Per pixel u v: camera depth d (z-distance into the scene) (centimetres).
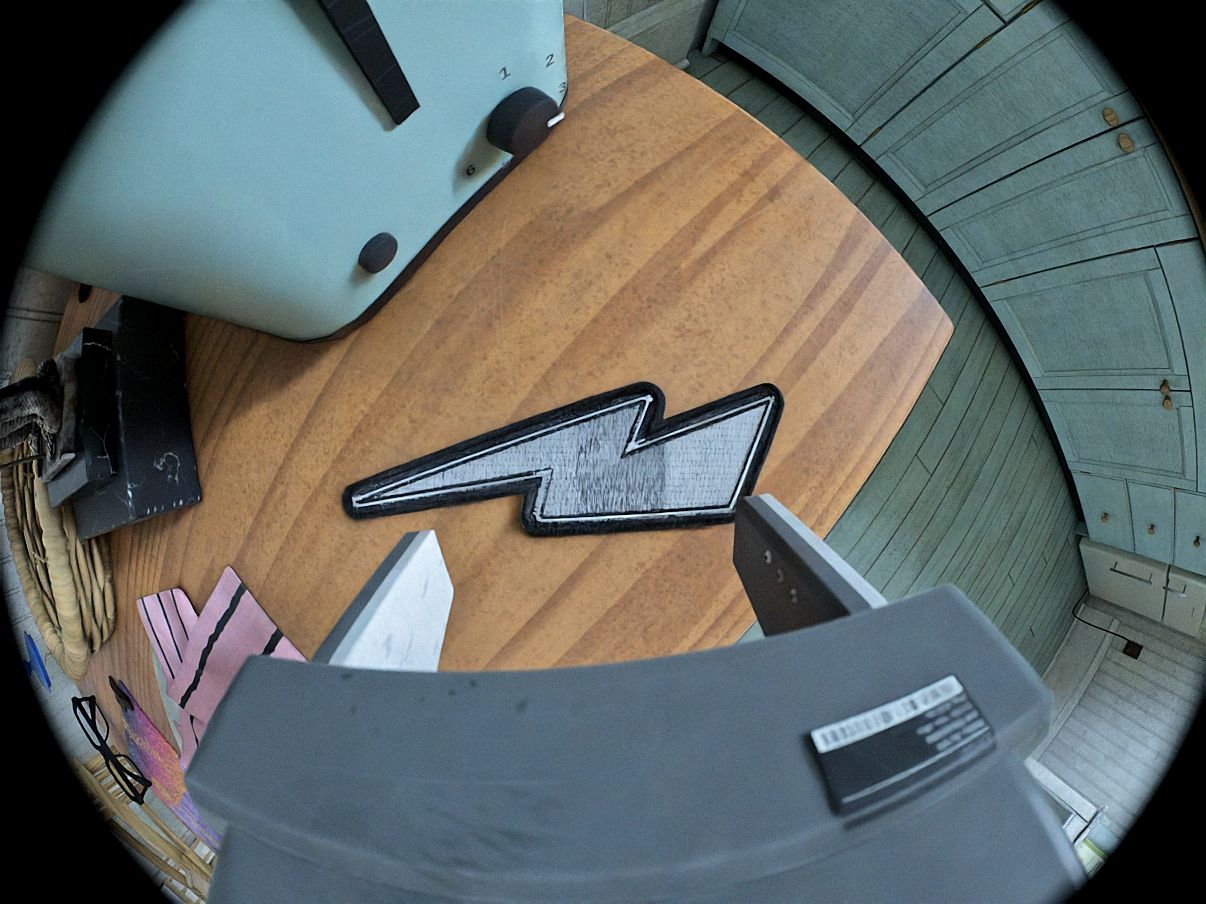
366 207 8.8
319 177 6.6
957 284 94.7
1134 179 19.1
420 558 9.0
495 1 5.7
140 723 14.0
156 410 11.2
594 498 15.5
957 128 51.5
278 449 14.4
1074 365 68.8
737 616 16.5
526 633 15.9
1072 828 33.4
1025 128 36.4
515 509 15.5
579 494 15.4
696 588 16.3
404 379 14.7
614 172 14.6
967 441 98.9
